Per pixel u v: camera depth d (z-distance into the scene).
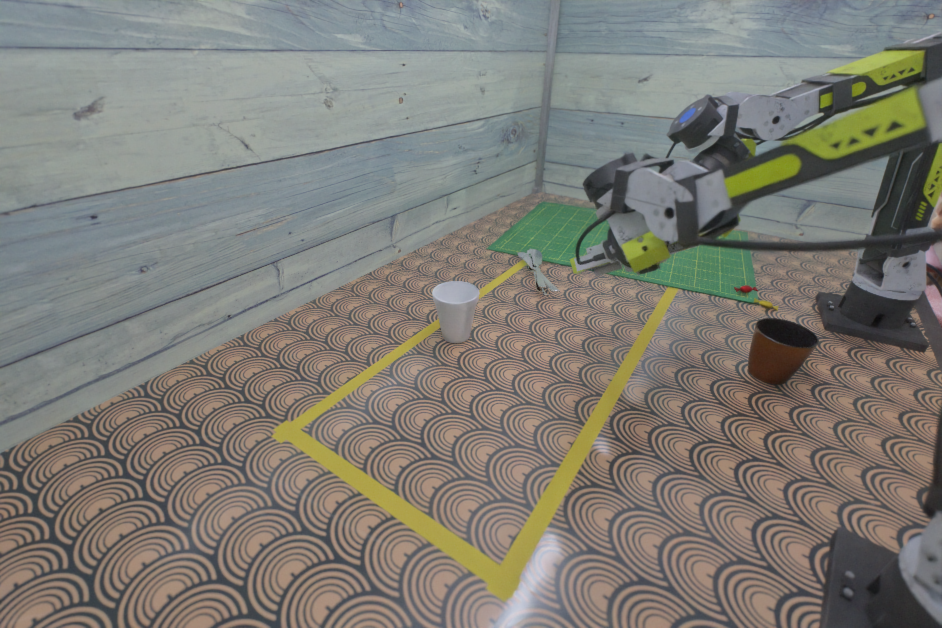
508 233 1.178
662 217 0.425
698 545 0.442
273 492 0.488
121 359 0.609
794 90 0.634
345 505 0.475
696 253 1.078
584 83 1.310
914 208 0.670
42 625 0.373
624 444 0.554
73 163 0.505
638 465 0.526
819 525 0.462
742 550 0.438
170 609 0.385
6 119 0.451
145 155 0.560
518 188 1.432
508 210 1.356
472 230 1.202
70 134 0.495
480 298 0.874
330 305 0.842
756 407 0.615
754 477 0.514
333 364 0.686
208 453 0.533
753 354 0.660
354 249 0.910
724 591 0.404
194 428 0.568
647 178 0.427
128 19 0.506
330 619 0.380
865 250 0.763
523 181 1.446
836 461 0.535
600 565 0.423
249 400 0.614
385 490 0.491
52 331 0.536
